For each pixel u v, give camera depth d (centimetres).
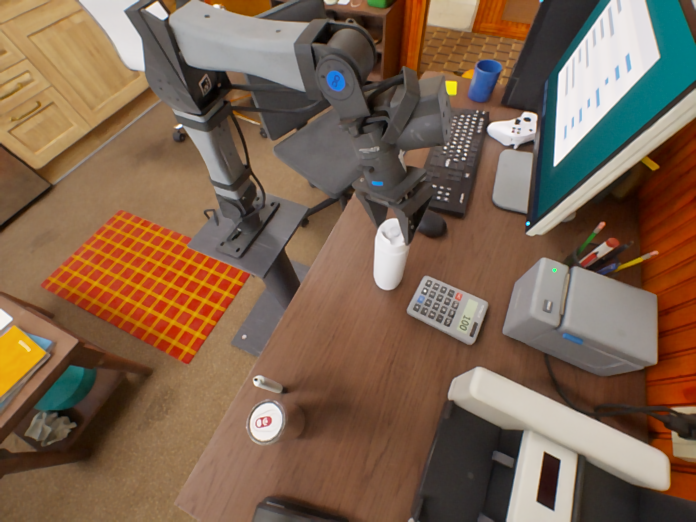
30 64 156.8
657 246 63.5
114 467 111.3
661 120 34.7
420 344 58.5
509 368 55.7
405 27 193.6
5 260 160.3
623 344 44.8
